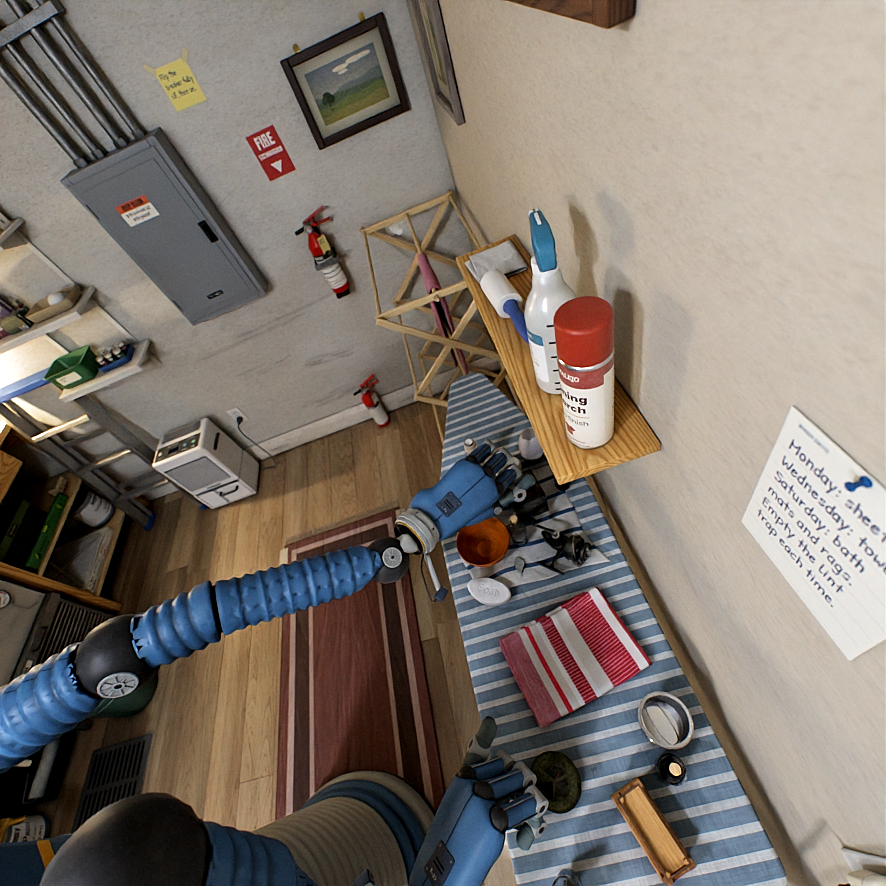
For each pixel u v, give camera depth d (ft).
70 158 4.920
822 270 0.854
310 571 2.298
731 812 2.131
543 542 3.220
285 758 5.584
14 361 6.577
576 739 2.482
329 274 6.177
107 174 4.802
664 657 2.578
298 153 5.279
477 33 2.495
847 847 1.579
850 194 0.751
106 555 8.138
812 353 0.949
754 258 1.017
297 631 6.573
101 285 5.992
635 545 3.104
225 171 5.278
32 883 2.001
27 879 2.002
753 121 0.890
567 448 2.099
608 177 1.572
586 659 2.669
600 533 3.128
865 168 0.712
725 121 0.960
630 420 2.080
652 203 1.354
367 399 7.976
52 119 4.652
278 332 7.044
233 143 5.088
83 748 6.569
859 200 0.739
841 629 1.173
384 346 7.636
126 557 8.697
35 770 6.493
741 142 0.938
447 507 2.689
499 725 2.638
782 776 1.950
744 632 1.802
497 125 2.759
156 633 2.005
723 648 2.102
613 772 2.350
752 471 1.334
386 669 5.844
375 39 4.631
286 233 5.939
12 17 4.043
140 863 0.985
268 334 7.037
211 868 1.120
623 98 1.308
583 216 1.925
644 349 1.796
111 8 4.144
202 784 5.734
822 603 1.213
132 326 6.508
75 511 8.222
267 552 7.655
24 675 1.998
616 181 1.526
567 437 2.135
